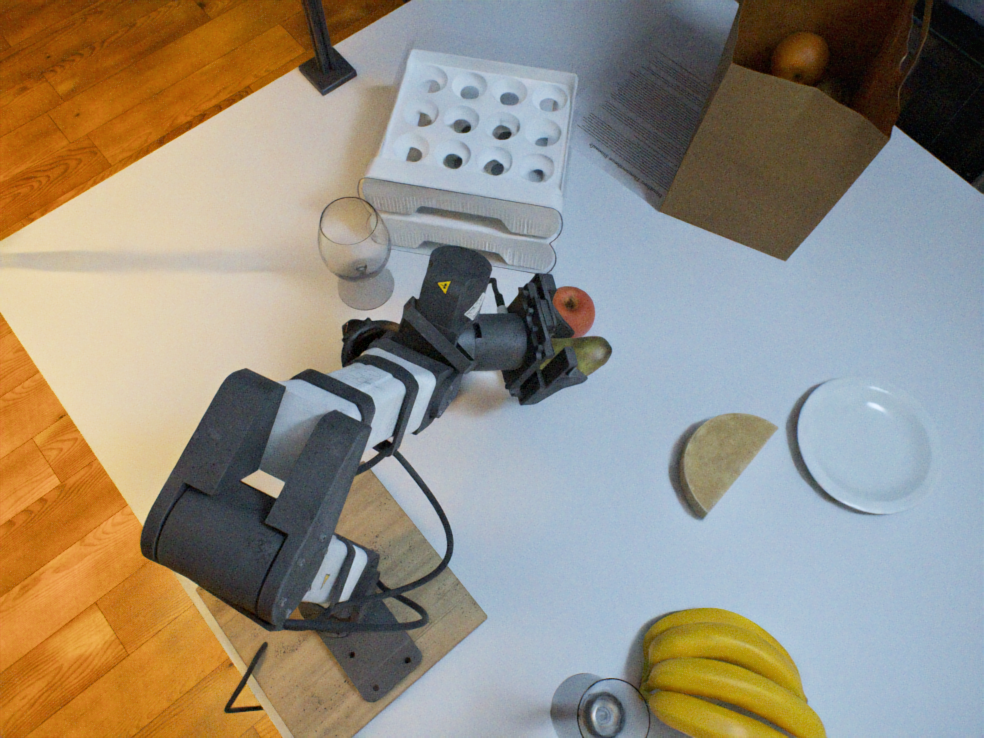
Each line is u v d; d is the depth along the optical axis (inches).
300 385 19.61
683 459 34.37
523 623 32.54
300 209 40.39
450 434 35.73
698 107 43.41
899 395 36.02
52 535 67.90
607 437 35.79
